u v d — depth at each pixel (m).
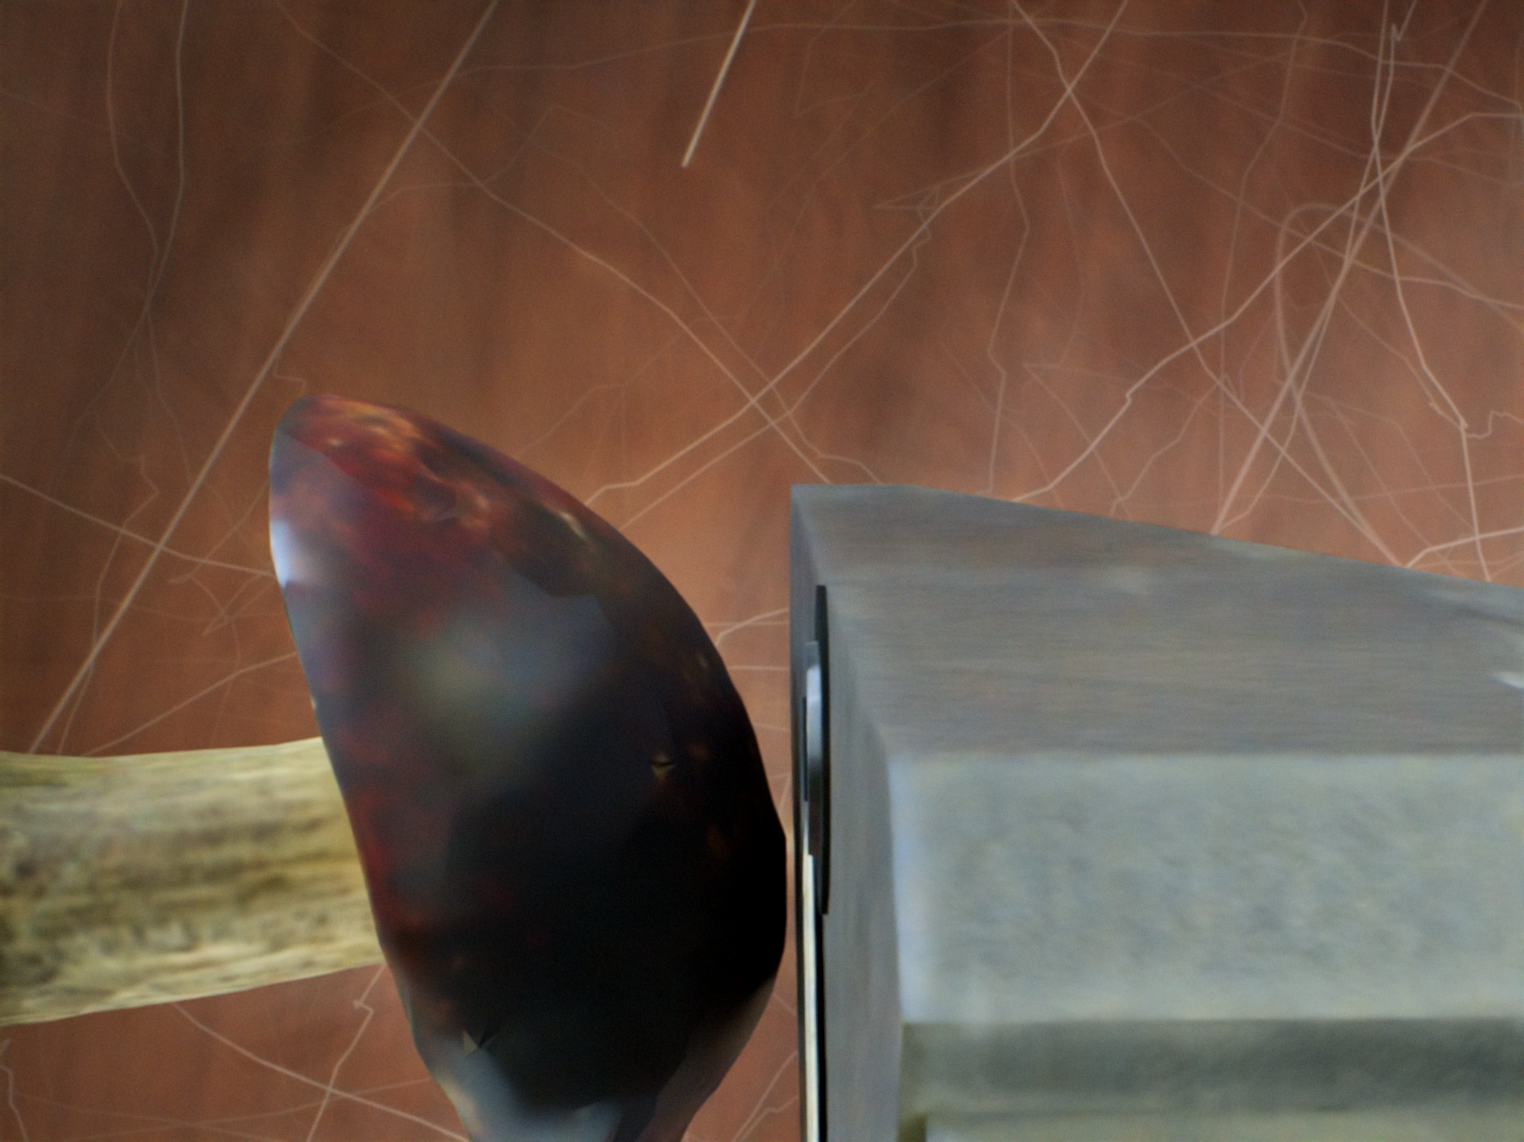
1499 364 0.268
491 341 0.259
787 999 0.259
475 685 0.115
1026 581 0.083
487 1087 0.117
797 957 0.130
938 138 0.264
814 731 0.081
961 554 0.093
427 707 0.113
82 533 0.254
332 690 0.113
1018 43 0.265
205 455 0.256
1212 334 0.266
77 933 0.125
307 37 0.258
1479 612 0.075
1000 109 0.265
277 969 0.128
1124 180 0.265
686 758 0.121
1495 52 0.270
